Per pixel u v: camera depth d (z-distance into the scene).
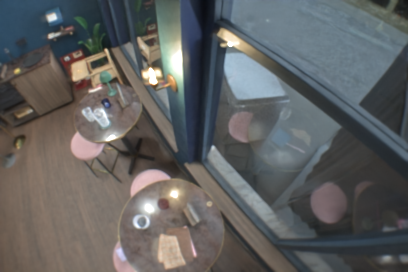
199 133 1.248
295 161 0.601
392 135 0.294
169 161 2.138
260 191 0.926
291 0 0.400
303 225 0.696
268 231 1.087
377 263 0.376
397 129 0.282
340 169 0.442
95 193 1.733
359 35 0.302
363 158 0.369
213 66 0.791
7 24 1.799
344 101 0.379
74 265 1.128
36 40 2.202
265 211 0.983
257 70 0.598
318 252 0.617
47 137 2.163
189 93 0.895
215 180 1.442
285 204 0.762
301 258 0.838
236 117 0.824
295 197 0.675
